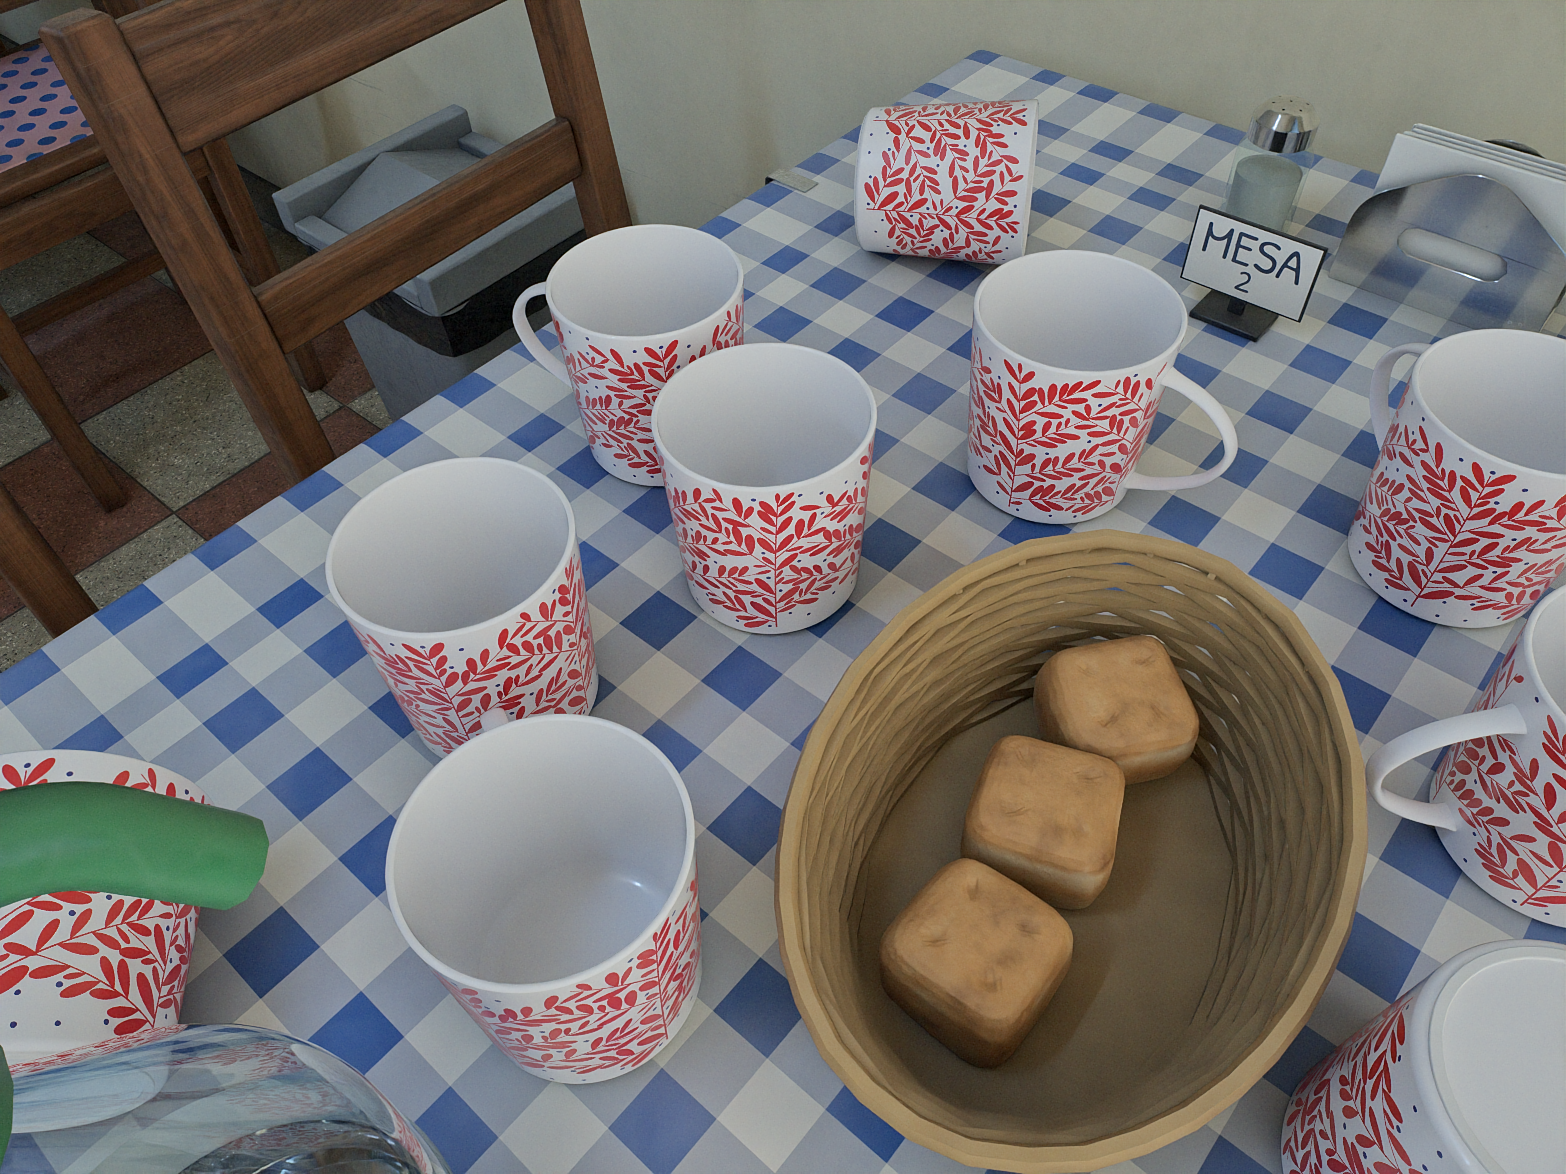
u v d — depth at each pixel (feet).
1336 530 1.737
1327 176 2.390
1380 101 2.563
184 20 2.277
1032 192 2.393
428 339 4.265
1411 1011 0.973
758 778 1.491
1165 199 2.356
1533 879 1.273
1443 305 2.049
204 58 2.332
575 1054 1.152
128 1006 1.133
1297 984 1.065
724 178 4.141
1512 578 1.505
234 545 1.805
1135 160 2.461
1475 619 1.578
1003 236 2.066
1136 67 2.885
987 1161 0.973
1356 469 1.821
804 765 1.233
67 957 1.110
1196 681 1.453
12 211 4.561
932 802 1.443
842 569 1.590
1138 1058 1.230
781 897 1.130
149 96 2.256
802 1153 1.193
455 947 1.227
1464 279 1.999
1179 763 1.389
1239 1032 1.066
